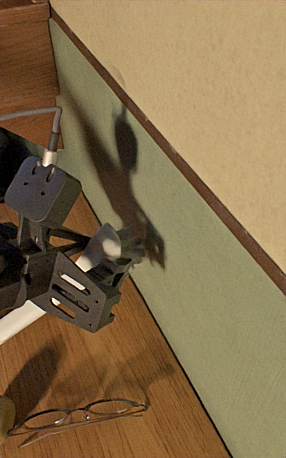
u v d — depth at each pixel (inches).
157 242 18.12
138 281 23.33
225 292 13.50
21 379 20.36
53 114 28.33
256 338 12.58
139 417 19.13
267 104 8.79
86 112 21.85
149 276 20.98
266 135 9.13
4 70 23.49
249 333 12.89
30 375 20.48
